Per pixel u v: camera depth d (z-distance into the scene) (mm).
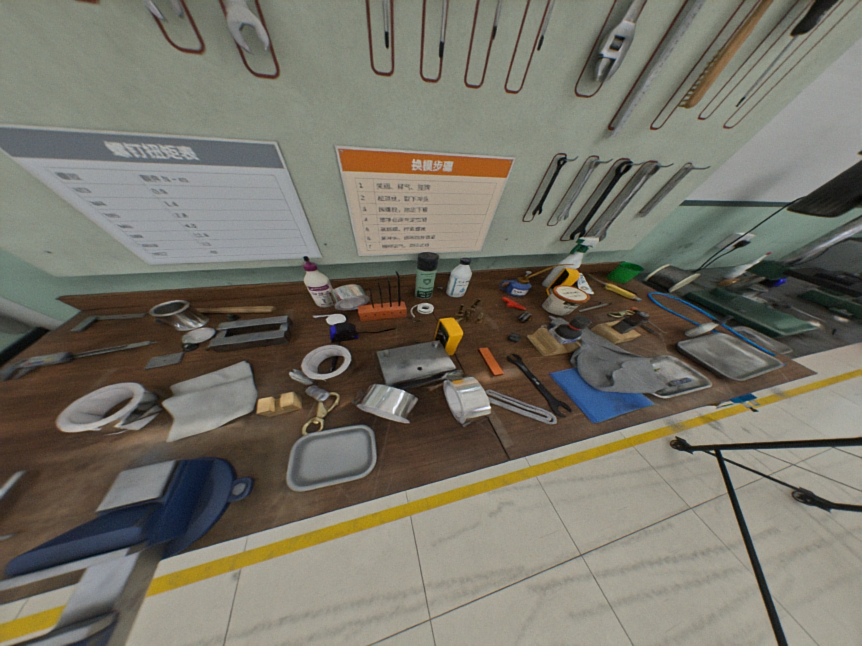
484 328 663
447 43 339
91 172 374
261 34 283
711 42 404
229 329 555
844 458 1155
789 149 681
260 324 568
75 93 306
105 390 399
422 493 930
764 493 1009
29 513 304
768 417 1313
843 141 699
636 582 775
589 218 675
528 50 364
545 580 765
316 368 506
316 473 359
